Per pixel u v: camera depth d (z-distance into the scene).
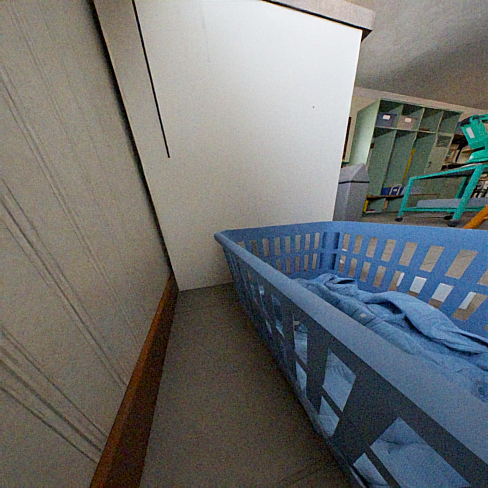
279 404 0.204
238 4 0.307
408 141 2.560
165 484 0.148
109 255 0.190
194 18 0.298
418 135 2.605
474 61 1.902
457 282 0.280
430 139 2.622
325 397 0.126
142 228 0.322
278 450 0.165
